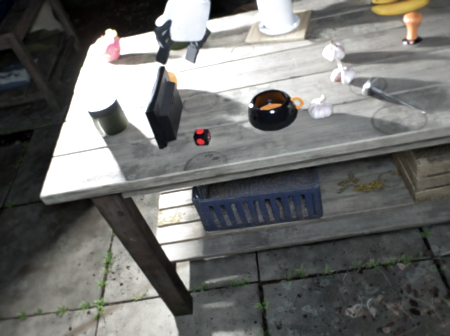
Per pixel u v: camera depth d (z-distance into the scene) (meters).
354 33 1.359
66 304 1.834
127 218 1.271
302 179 1.710
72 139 1.275
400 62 1.213
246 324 1.614
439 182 1.461
